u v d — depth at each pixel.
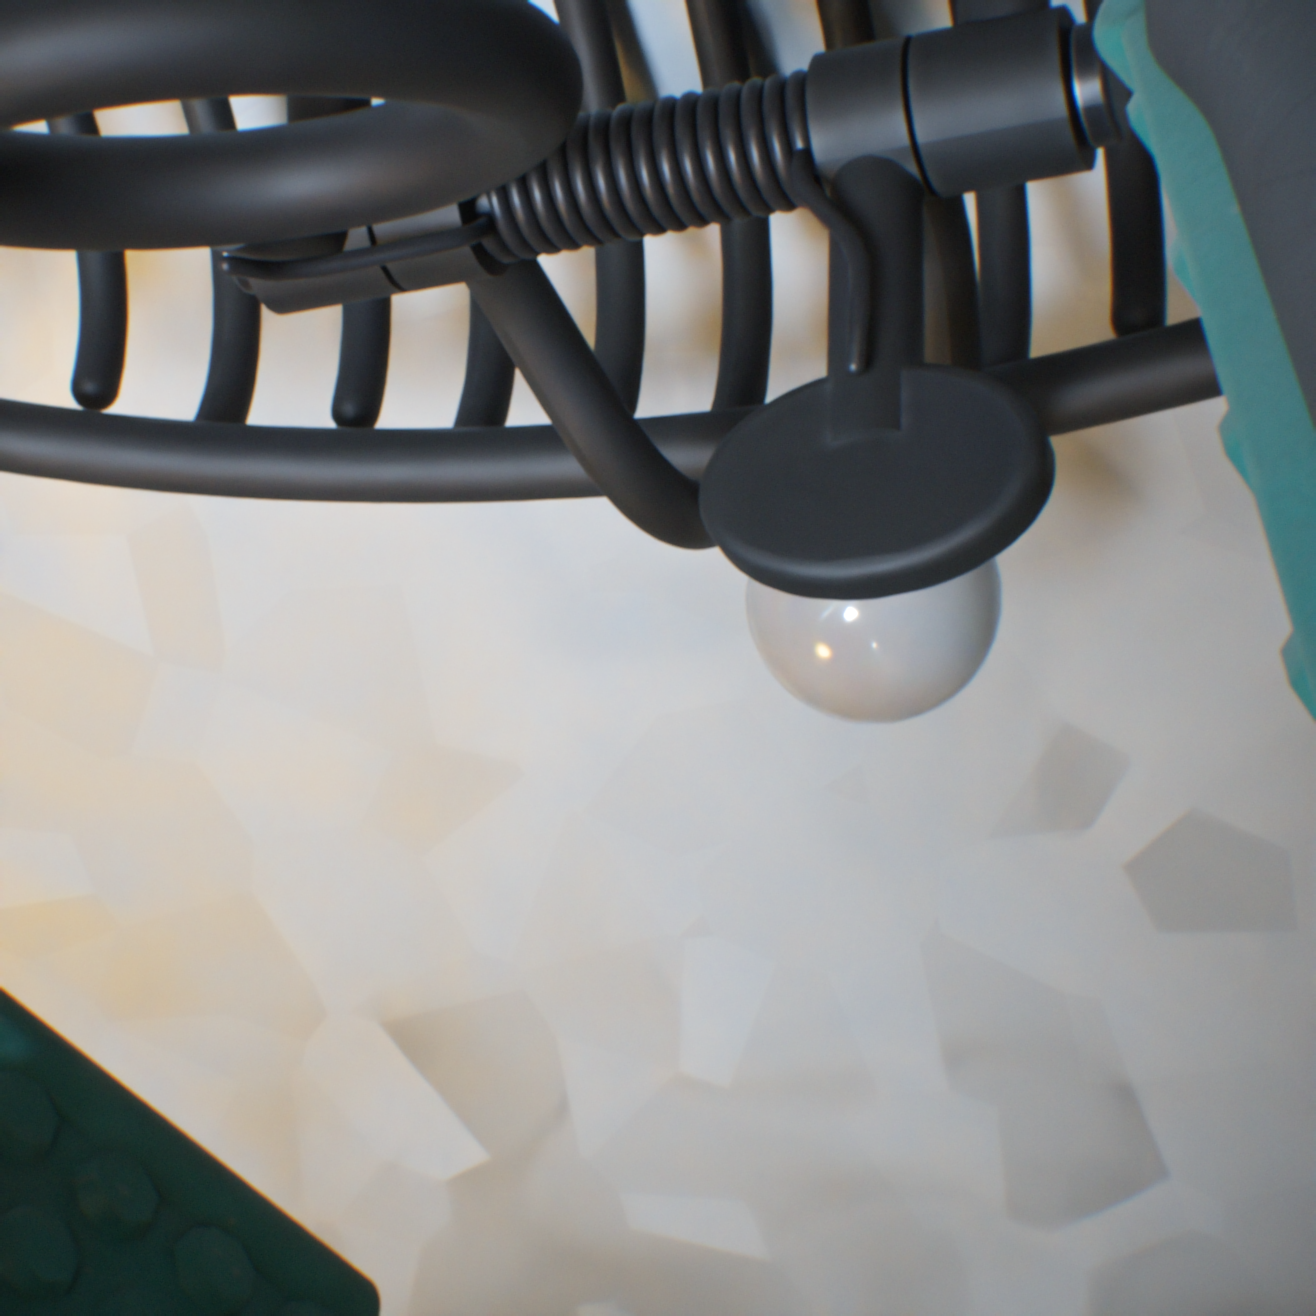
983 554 0.110
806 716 0.178
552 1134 0.198
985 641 0.144
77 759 0.194
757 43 0.160
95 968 0.201
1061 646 0.172
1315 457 0.055
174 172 0.117
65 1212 0.095
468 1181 0.202
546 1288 0.204
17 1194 0.094
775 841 0.183
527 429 0.152
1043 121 0.115
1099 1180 0.188
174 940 0.198
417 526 0.179
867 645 0.141
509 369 0.158
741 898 0.185
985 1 0.118
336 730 0.187
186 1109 0.205
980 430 0.111
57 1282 0.092
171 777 0.192
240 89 0.096
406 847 0.190
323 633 0.184
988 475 0.110
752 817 0.183
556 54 0.103
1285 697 0.170
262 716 0.188
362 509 0.180
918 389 0.112
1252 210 0.063
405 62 0.097
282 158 0.117
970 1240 0.193
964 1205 0.192
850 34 0.155
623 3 0.161
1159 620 0.170
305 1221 0.207
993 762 0.177
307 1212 0.207
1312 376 0.056
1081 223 0.160
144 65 0.095
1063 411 0.142
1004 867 0.180
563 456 0.150
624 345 0.157
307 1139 0.203
